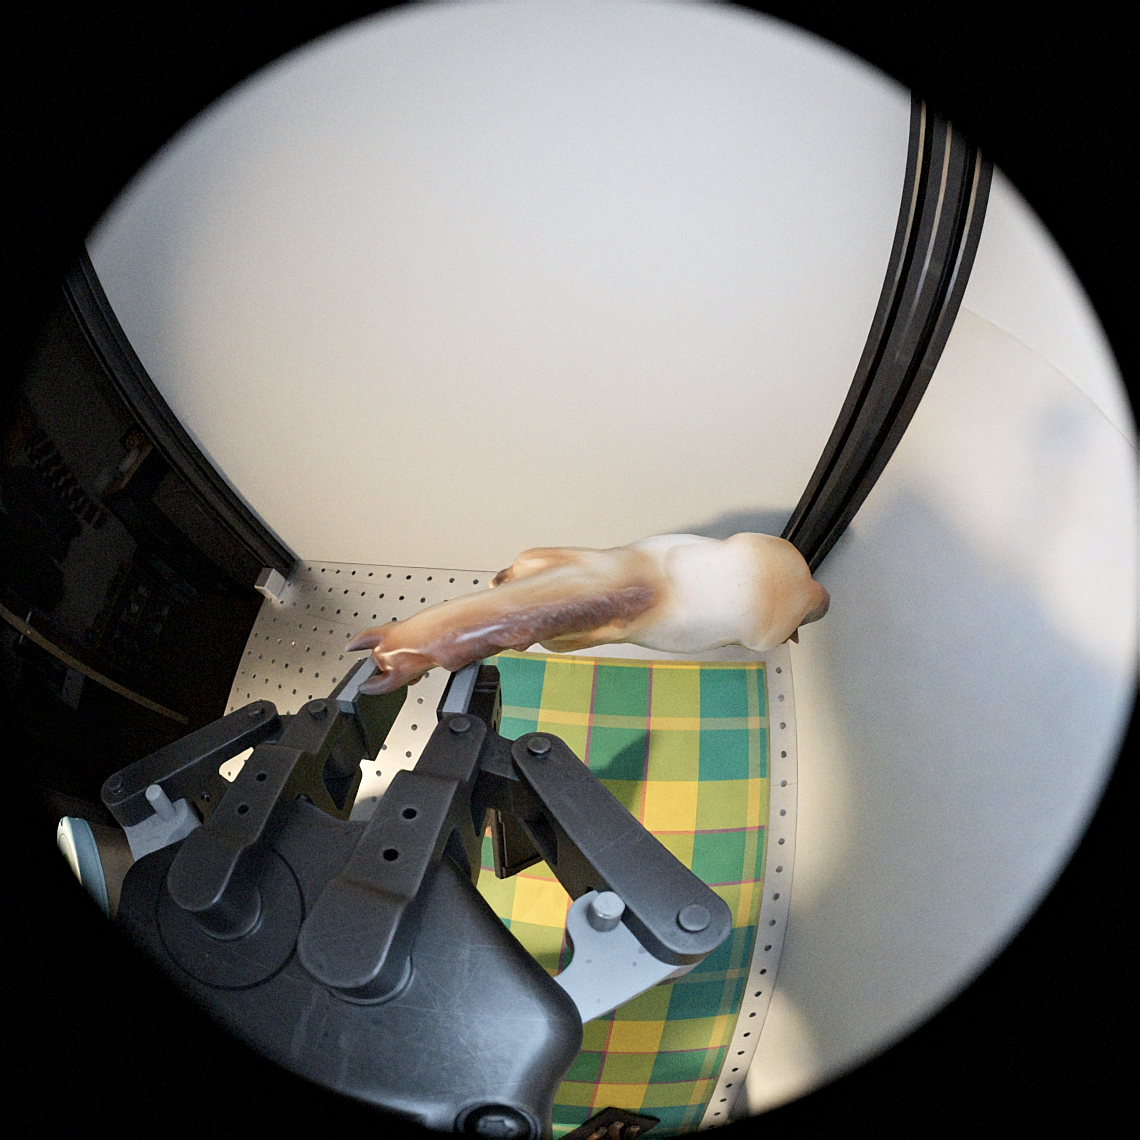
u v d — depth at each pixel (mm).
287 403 206
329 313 153
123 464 704
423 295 150
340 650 336
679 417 202
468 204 110
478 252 131
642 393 192
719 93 53
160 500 826
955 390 96
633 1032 122
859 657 188
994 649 79
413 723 292
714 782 246
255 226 94
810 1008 79
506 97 64
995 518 83
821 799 192
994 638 80
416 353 180
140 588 1238
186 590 1437
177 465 219
